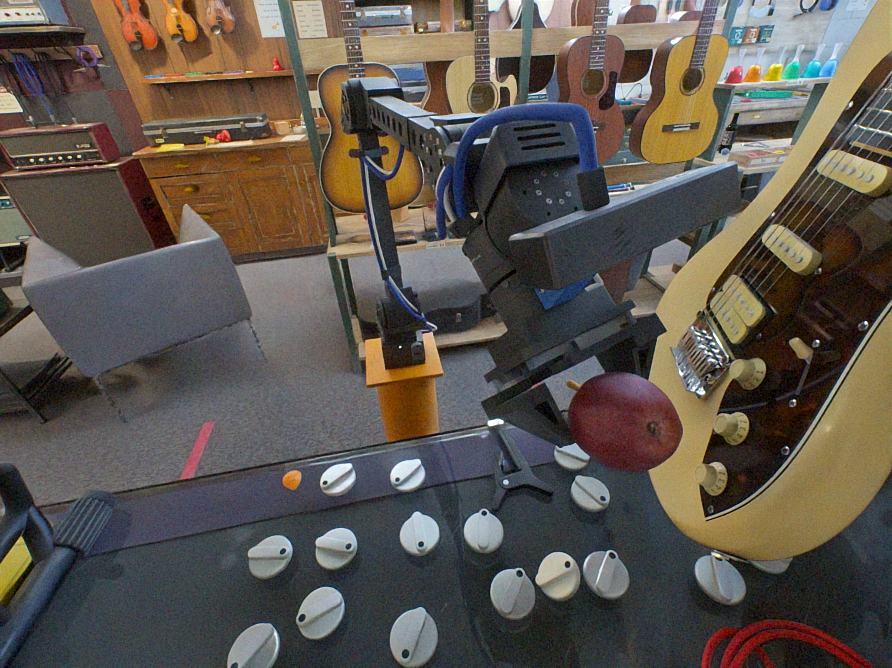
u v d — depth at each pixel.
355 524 0.468
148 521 0.479
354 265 3.161
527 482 0.481
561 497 0.485
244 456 1.685
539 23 1.650
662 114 1.747
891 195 0.242
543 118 0.192
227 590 0.416
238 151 2.809
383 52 1.551
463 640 0.372
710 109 1.776
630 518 0.460
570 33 1.635
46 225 2.904
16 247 3.150
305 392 1.991
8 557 0.437
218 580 0.424
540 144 0.241
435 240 1.792
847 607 0.380
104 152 2.799
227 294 1.901
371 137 0.718
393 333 0.900
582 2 1.633
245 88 3.067
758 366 0.294
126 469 1.658
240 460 1.669
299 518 0.477
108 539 0.463
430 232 1.838
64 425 1.878
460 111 1.556
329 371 2.115
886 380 0.224
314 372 2.114
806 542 0.255
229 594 0.413
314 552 0.444
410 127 0.425
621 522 0.456
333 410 1.881
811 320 0.269
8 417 1.938
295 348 2.295
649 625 0.375
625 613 0.384
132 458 1.703
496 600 0.373
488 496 0.490
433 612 0.392
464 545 0.443
